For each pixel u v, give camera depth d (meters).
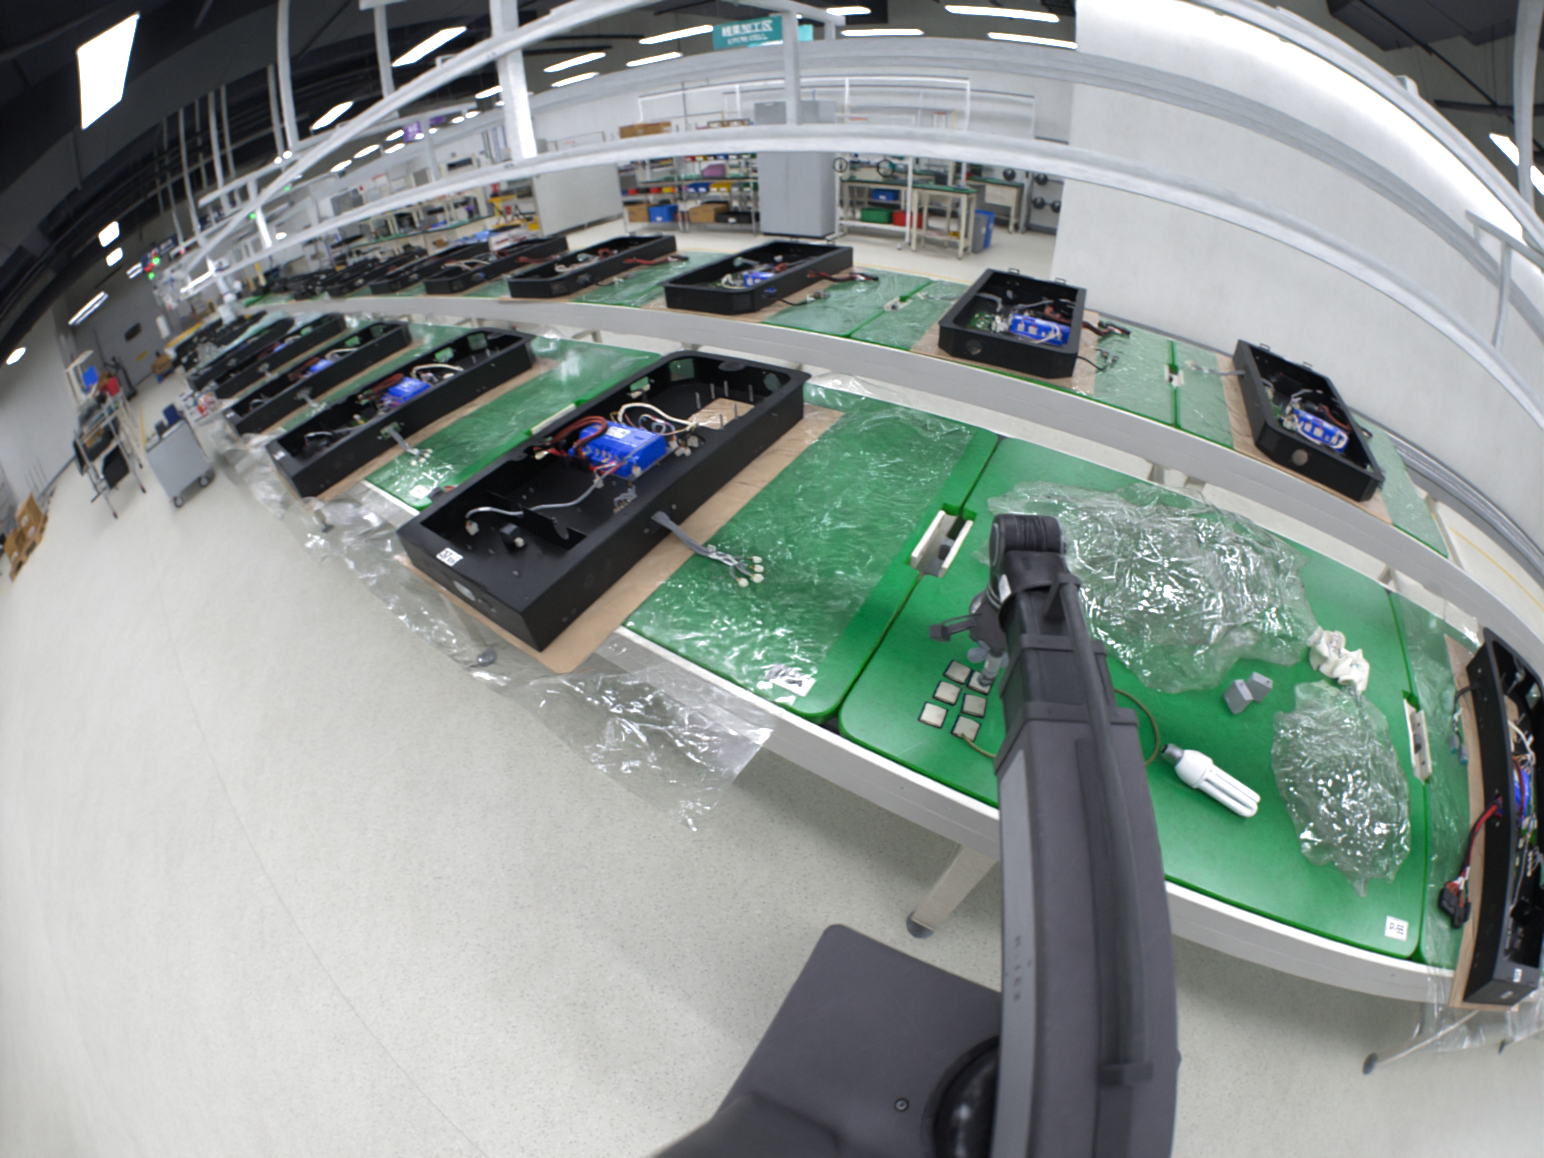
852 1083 0.340
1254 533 1.068
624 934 1.284
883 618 0.945
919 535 1.091
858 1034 0.367
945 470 1.248
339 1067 0.925
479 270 2.918
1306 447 1.188
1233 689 0.750
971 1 5.416
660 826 1.500
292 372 2.110
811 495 1.195
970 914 1.281
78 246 4.040
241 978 1.030
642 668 0.999
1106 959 0.264
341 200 11.082
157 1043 0.684
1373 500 1.163
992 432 1.367
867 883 1.365
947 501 1.166
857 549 1.069
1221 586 0.956
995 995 0.380
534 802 1.551
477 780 1.599
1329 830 0.583
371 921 1.253
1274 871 0.566
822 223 6.370
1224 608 0.915
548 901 1.341
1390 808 0.571
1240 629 0.876
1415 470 1.449
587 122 10.037
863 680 0.859
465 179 1.009
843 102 7.605
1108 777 0.323
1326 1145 0.462
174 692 1.816
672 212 7.441
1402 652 0.784
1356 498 1.147
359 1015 1.051
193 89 1.406
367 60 7.351
